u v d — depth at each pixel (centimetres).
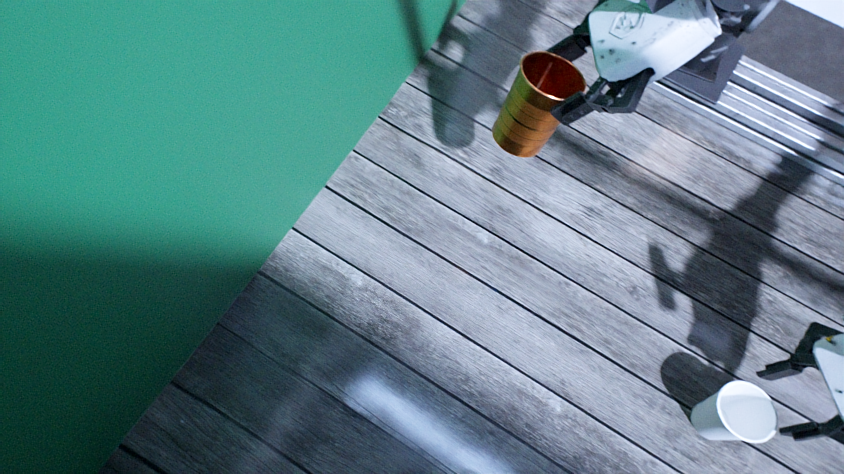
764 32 233.5
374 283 93.5
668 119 110.2
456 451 85.8
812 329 81.5
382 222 97.3
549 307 95.0
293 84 68.4
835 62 231.2
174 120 52.0
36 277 47.7
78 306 54.9
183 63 49.0
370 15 77.6
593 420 89.4
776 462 90.1
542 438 87.7
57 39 37.4
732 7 59.6
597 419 89.5
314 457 83.6
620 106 68.7
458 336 91.8
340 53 75.5
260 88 62.2
